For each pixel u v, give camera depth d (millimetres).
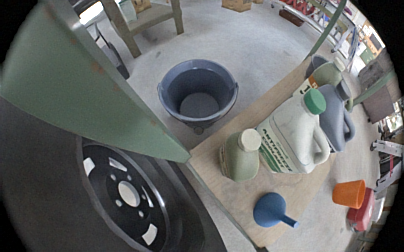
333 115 183
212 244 219
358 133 551
